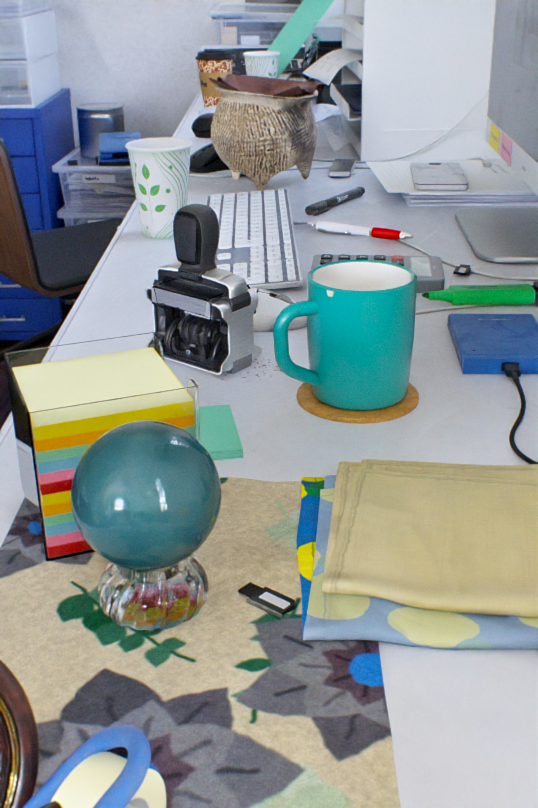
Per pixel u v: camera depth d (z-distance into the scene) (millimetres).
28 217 2848
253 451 710
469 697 476
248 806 411
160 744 443
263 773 428
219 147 1449
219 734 445
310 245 1196
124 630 519
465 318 913
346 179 1530
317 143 1810
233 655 498
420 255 1153
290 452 708
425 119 1618
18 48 2729
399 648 510
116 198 2883
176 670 490
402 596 527
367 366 739
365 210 1350
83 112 2885
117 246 1200
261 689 477
